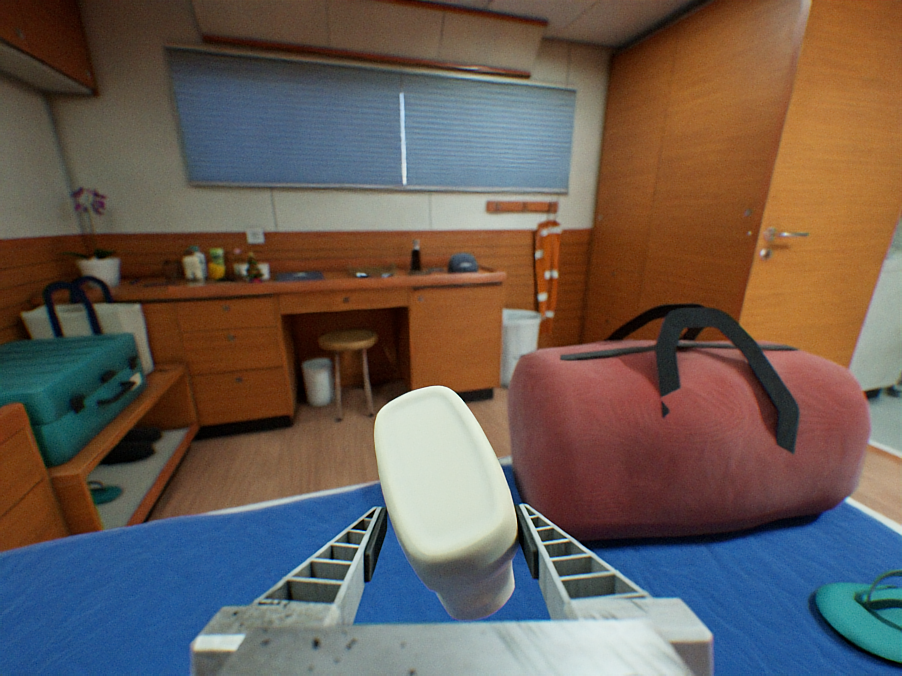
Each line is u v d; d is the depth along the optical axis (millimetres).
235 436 1972
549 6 1937
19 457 905
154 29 1777
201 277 1765
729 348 607
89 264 1691
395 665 62
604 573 102
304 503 639
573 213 2655
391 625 71
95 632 441
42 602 475
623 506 521
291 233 2182
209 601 477
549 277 2719
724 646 426
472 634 68
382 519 138
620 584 100
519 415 613
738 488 529
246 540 566
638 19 2065
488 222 2498
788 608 467
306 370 2217
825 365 578
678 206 2046
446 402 154
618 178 2444
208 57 1844
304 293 1841
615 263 2537
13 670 404
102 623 451
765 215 1454
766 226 1471
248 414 1927
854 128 1459
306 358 2388
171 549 551
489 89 2254
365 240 2309
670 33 2001
